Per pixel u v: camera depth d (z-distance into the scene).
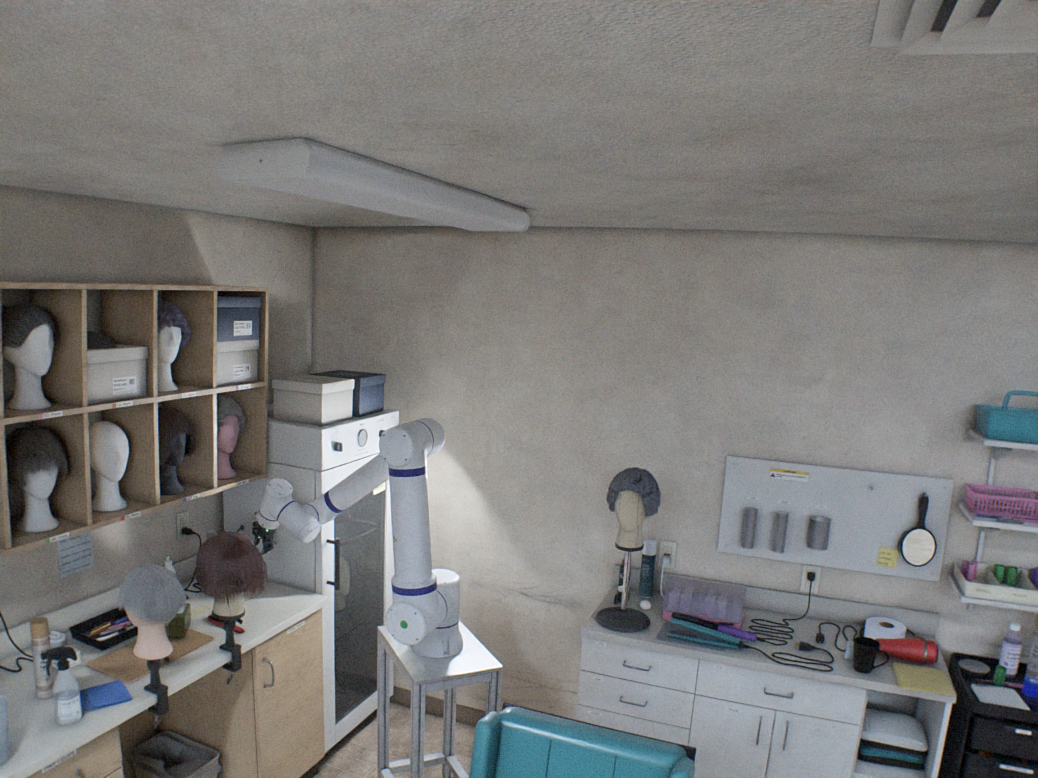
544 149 1.468
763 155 1.380
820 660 2.482
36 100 1.102
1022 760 2.356
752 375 2.890
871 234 2.619
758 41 0.768
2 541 1.968
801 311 2.794
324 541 2.996
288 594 2.953
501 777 1.641
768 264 2.829
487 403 3.356
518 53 0.869
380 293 3.529
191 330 2.733
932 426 2.634
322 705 3.017
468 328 3.362
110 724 1.963
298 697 2.857
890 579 2.733
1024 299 2.470
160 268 2.776
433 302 3.421
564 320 3.180
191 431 2.665
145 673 2.226
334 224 3.459
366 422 3.219
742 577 2.966
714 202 2.096
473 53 0.876
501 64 0.917
